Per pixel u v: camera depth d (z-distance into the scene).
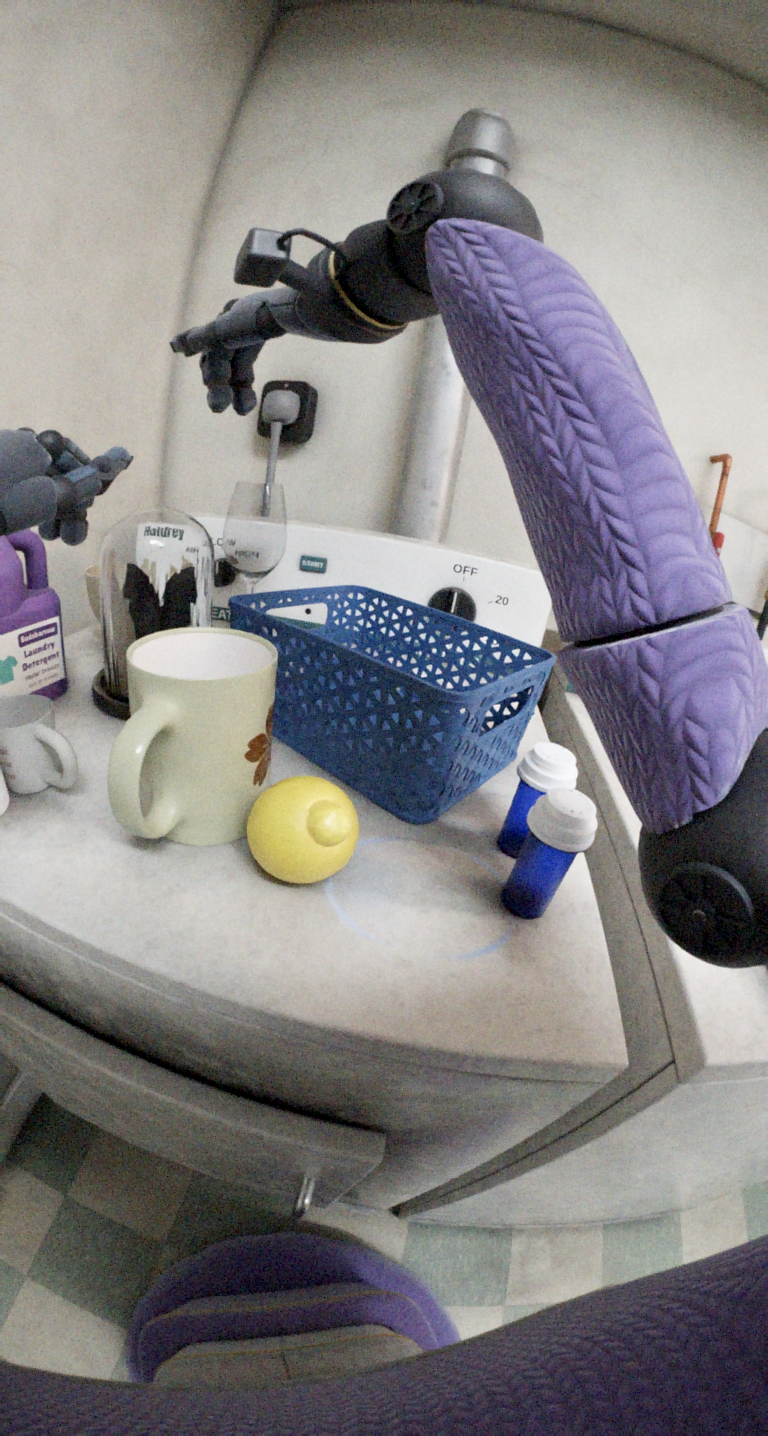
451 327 0.135
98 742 0.391
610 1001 0.231
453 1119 0.252
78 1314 0.307
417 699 0.556
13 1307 0.257
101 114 0.186
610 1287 0.105
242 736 0.279
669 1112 0.222
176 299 0.634
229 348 0.220
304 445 0.788
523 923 0.284
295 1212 0.311
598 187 0.397
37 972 0.274
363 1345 0.187
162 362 0.697
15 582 0.351
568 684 0.683
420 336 0.651
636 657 0.129
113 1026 0.284
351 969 0.241
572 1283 0.471
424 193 0.102
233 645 0.331
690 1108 0.218
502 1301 0.456
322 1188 0.362
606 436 0.116
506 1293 0.473
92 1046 0.291
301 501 0.842
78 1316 0.303
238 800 0.301
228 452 0.815
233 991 0.217
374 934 0.265
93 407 0.588
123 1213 0.545
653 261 0.463
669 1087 0.207
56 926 0.225
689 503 0.119
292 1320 0.250
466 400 0.635
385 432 0.753
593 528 0.128
